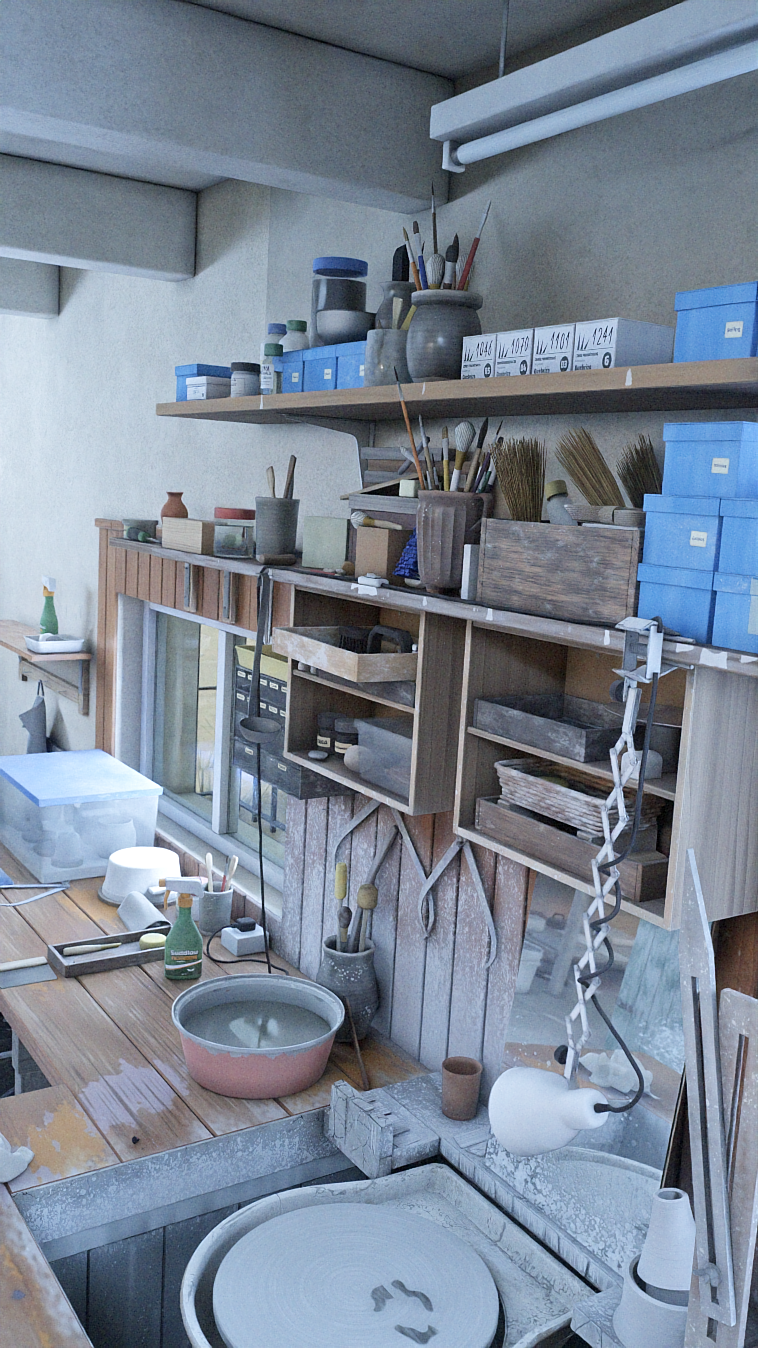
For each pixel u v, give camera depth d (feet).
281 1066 6.761
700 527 4.415
